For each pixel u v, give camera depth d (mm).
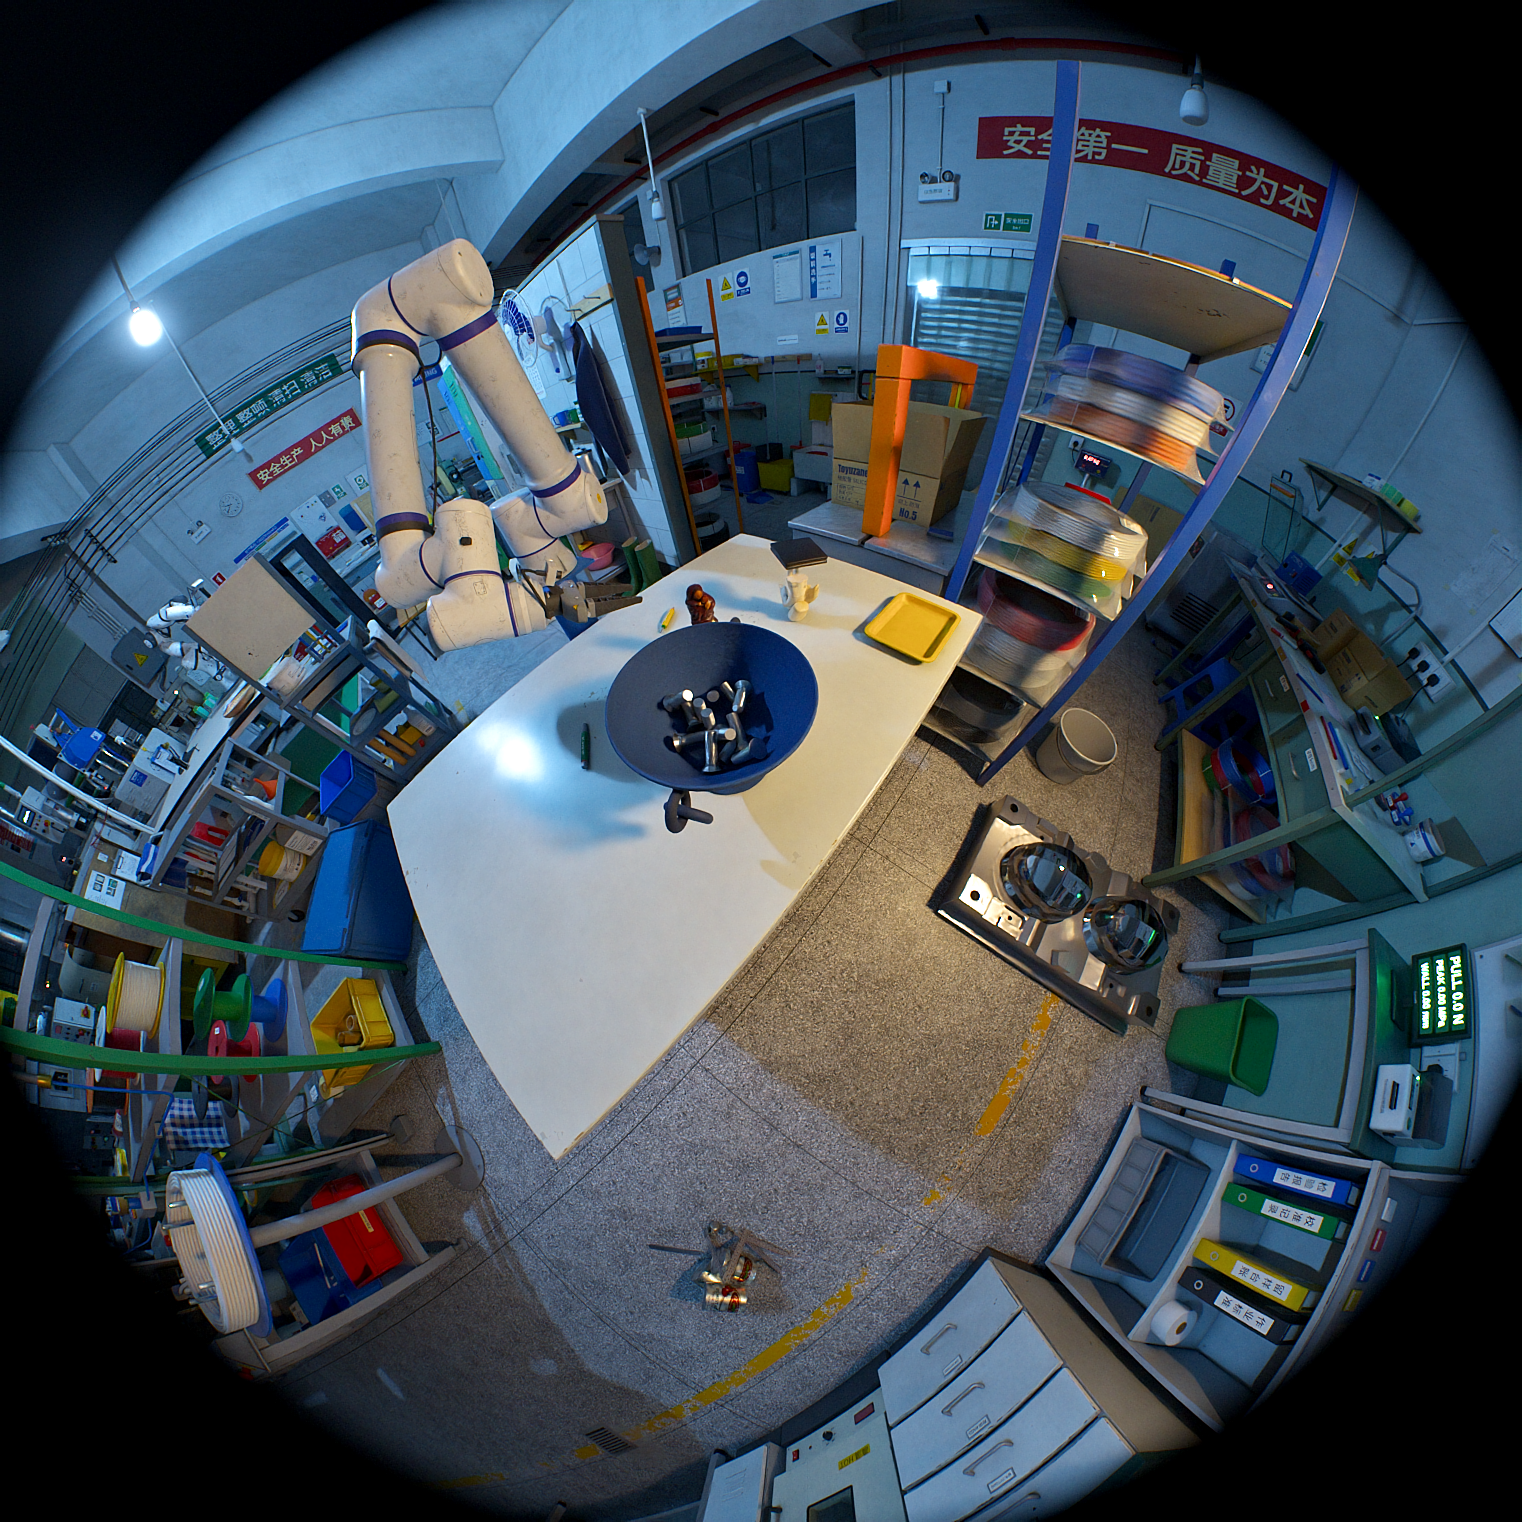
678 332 1136
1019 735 983
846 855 1174
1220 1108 310
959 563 740
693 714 462
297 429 1459
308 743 1520
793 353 2217
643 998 344
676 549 1992
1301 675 490
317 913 795
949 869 1107
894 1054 813
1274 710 589
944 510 1014
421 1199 460
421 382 2258
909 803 1257
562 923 395
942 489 891
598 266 692
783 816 459
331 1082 494
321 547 2432
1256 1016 432
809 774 491
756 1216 565
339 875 888
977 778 1277
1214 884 723
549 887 423
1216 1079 423
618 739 372
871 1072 791
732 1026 900
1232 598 904
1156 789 1146
